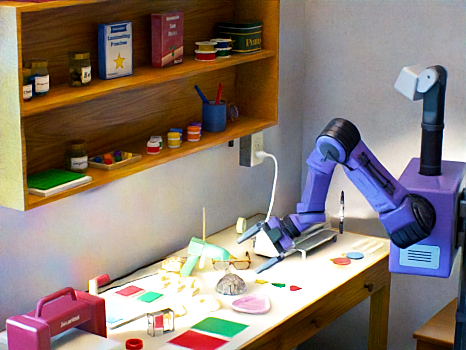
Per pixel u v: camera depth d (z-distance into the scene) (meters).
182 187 3.544
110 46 2.963
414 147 3.915
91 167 2.985
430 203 2.695
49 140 2.914
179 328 2.914
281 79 3.983
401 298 4.090
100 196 3.187
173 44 3.200
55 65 2.887
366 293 3.490
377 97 3.959
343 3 3.952
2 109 2.588
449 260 2.722
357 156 2.559
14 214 2.881
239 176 3.838
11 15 2.500
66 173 2.853
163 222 3.483
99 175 2.902
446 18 3.726
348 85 4.019
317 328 3.222
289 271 3.352
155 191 3.419
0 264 2.863
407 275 4.052
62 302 2.698
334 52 4.022
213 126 3.407
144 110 3.257
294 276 3.309
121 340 2.831
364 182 2.587
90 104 3.038
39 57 2.828
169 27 3.167
